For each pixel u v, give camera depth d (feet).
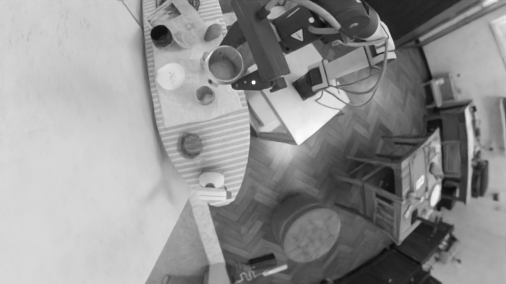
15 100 0.464
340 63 1.516
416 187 2.300
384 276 2.846
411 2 2.641
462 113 2.769
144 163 1.748
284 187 4.775
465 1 1.174
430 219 1.856
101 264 0.649
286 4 5.292
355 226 4.505
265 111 4.252
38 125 0.594
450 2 1.457
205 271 4.365
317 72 1.848
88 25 1.143
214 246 4.515
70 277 0.403
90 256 0.609
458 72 3.344
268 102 2.398
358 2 0.493
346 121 5.031
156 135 2.336
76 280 0.422
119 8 1.776
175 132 2.141
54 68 0.759
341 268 4.232
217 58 1.238
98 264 0.628
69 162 0.759
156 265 4.370
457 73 3.411
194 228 4.604
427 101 5.132
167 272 4.334
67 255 0.470
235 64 1.163
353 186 4.730
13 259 0.206
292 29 0.698
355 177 4.772
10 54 0.432
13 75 0.456
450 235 2.224
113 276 0.675
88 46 1.137
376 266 3.549
